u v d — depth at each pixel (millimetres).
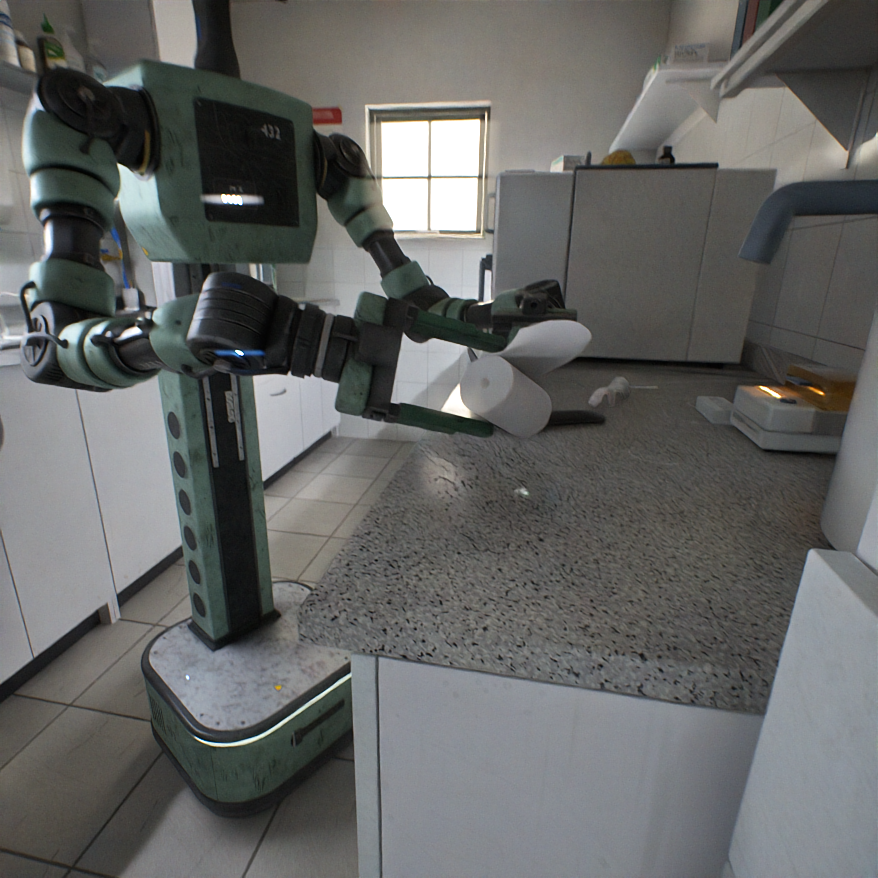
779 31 729
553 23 2644
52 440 1401
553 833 362
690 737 318
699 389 996
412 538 437
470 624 333
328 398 3279
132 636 1633
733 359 1179
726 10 1681
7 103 1783
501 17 2678
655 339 1198
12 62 1643
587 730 331
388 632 338
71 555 1488
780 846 242
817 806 216
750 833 272
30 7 1844
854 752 196
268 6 2869
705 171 1083
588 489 539
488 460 614
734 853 288
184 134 771
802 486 556
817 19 653
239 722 1022
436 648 334
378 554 412
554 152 2812
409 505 496
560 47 2668
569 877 372
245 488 1187
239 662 1174
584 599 361
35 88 656
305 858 1033
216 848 1048
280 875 1004
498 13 2676
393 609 347
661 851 349
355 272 3202
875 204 344
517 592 367
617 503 508
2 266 1808
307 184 942
